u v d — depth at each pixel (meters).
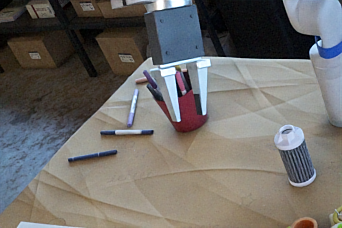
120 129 1.785
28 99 4.406
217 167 1.470
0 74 5.043
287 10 1.274
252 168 1.416
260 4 3.046
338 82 1.324
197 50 0.876
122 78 4.069
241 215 1.306
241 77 1.752
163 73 0.849
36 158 3.679
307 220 1.164
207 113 1.656
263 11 3.067
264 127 1.522
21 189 3.464
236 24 3.243
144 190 1.510
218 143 1.545
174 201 1.432
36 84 4.562
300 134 1.247
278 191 1.319
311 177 1.293
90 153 1.745
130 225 1.423
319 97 1.529
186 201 1.415
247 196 1.346
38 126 4.003
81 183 1.642
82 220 1.509
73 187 1.641
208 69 1.862
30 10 4.399
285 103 1.567
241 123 1.574
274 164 1.396
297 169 1.284
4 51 5.465
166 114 1.617
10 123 4.211
